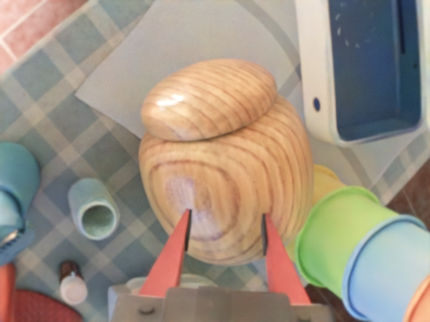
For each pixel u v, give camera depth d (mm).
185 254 436
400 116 474
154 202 326
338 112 451
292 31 425
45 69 350
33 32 1117
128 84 379
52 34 348
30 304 383
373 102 465
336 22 427
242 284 469
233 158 289
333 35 429
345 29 433
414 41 438
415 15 427
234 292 166
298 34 428
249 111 289
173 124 290
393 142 503
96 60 365
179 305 155
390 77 467
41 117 358
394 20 453
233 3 396
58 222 382
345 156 481
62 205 381
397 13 447
